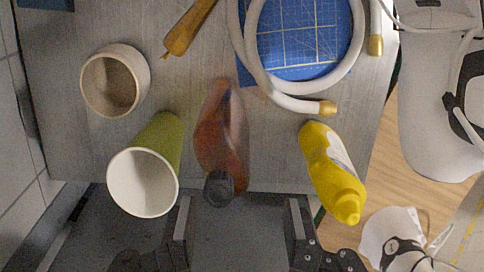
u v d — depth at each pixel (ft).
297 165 1.830
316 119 1.723
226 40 1.392
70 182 1.944
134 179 1.278
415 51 0.918
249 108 1.589
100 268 1.739
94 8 1.147
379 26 1.490
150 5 1.216
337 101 1.704
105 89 1.276
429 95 0.914
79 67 1.438
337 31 1.506
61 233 3.072
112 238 1.950
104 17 1.177
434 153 0.968
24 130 1.432
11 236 1.352
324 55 1.550
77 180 1.723
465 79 0.803
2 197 1.281
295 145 1.765
